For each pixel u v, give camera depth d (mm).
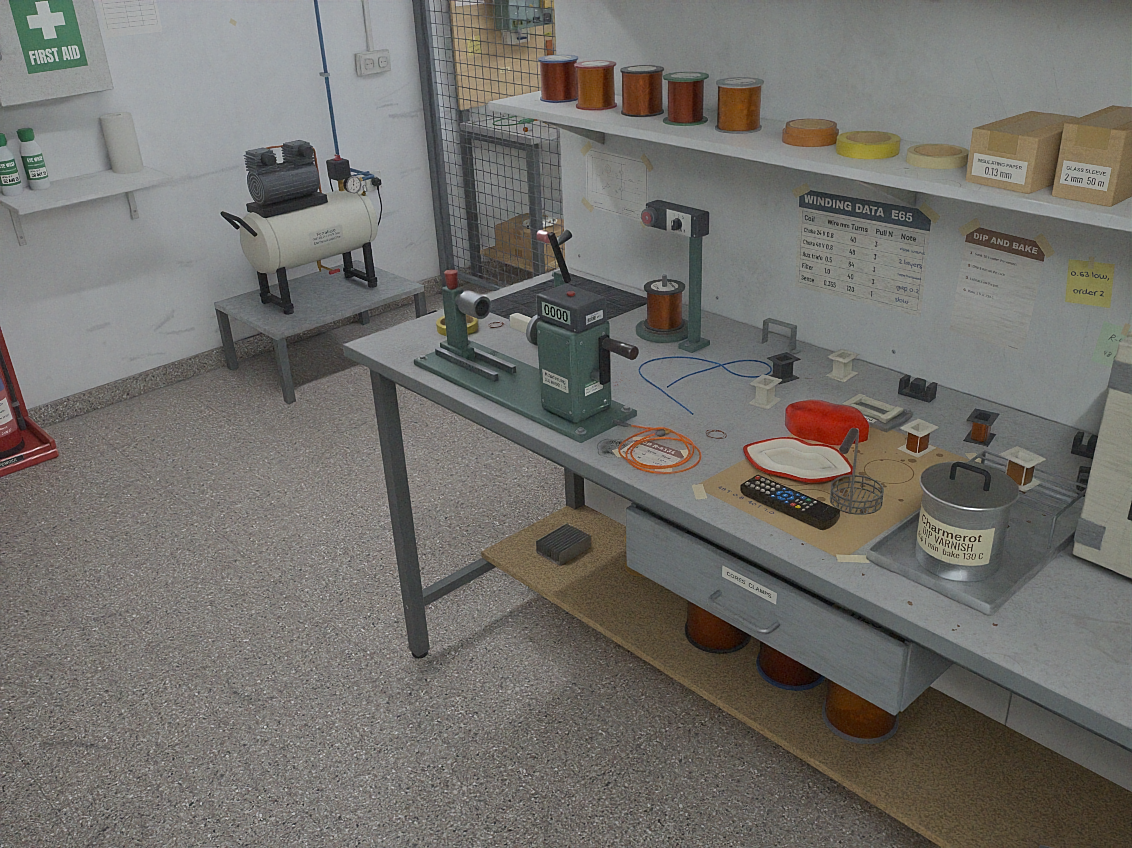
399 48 4631
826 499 1728
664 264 2523
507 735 2532
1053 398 1920
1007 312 1925
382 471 3677
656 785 2377
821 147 1929
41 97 3577
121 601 3067
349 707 2639
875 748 2182
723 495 1751
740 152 1957
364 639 2872
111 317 4135
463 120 4916
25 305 3900
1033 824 1997
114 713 2653
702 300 2474
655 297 2303
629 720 2561
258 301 4355
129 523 3441
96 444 3938
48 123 3756
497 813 2324
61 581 3168
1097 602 1468
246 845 2274
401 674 2740
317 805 2364
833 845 2214
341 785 2413
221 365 4512
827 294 2206
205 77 4088
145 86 3944
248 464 3758
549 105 2367
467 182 5056
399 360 2292
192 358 4410
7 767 2504
